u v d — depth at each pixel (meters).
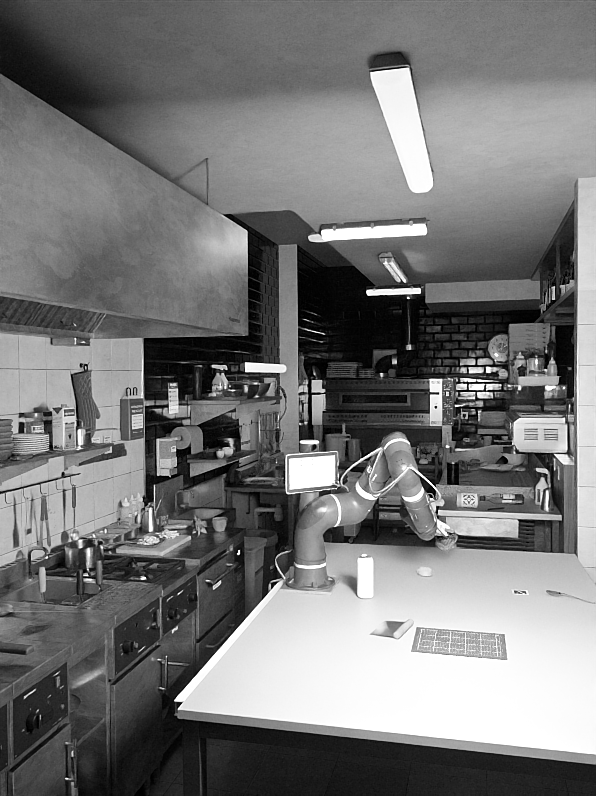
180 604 3.133
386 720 1.772
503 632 2.371
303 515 2.811
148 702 2.819
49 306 2.988
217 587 3.575
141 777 2.759
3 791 1.987
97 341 3.738
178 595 3.113
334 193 3.642
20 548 3.103
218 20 1.869
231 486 5.589
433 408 7.349
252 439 6.320
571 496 4.459
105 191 2.008
